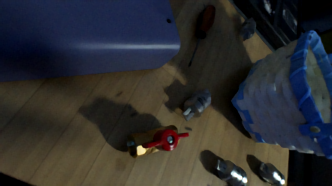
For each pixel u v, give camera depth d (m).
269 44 0.472
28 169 0.163
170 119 0.257
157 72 0.263
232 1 0.420
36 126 0.173
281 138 0.285
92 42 0.161
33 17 0.139
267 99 0.266
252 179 0.321
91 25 0.163
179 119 0.265
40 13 0.142
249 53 0.412
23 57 0.139
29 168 0.164
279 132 0.280
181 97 0.277
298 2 0.603
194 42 0.321
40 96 0.180
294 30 0.520
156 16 0.207
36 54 0.142
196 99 0.258
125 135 0.217
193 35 0.323
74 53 0.157
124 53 0.185
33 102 0.176
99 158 0.196
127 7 0.188
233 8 0.419
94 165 0.192
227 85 0.343
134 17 0.190
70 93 0.195
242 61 0.389
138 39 0.187
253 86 0.286
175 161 0.246
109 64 0.196
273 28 0.439
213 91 0.318
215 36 0.358
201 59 0.320
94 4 0.169
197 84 0.301
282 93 0.245
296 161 1.961
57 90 0.189
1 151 0.156
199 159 0.268
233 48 0.382
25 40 0.134
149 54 0.204
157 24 0.205
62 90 0.192
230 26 0.395
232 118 0.329
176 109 0.266
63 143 0.182
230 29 0.392
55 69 0.170
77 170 0.183
